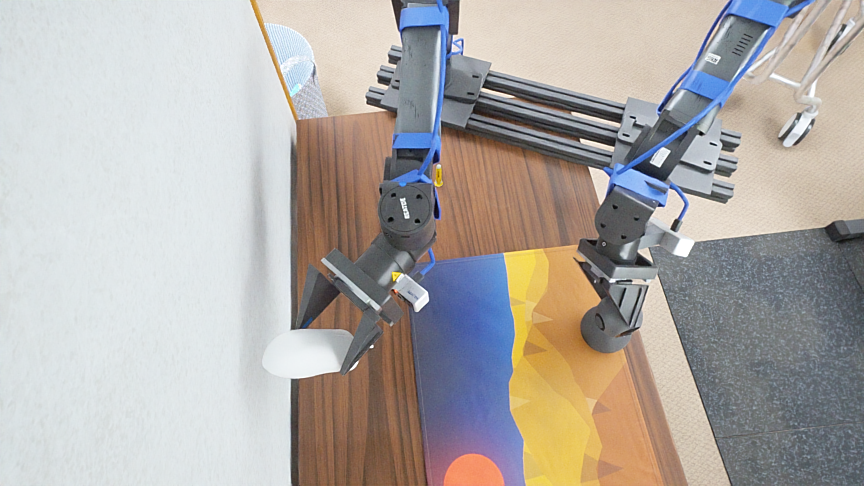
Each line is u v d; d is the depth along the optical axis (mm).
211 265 582
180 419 469
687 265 1686
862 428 1460
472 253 954
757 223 1754
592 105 1061
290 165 1073
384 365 867
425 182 607
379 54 2134
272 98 979
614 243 648
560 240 962
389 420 828
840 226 1680
